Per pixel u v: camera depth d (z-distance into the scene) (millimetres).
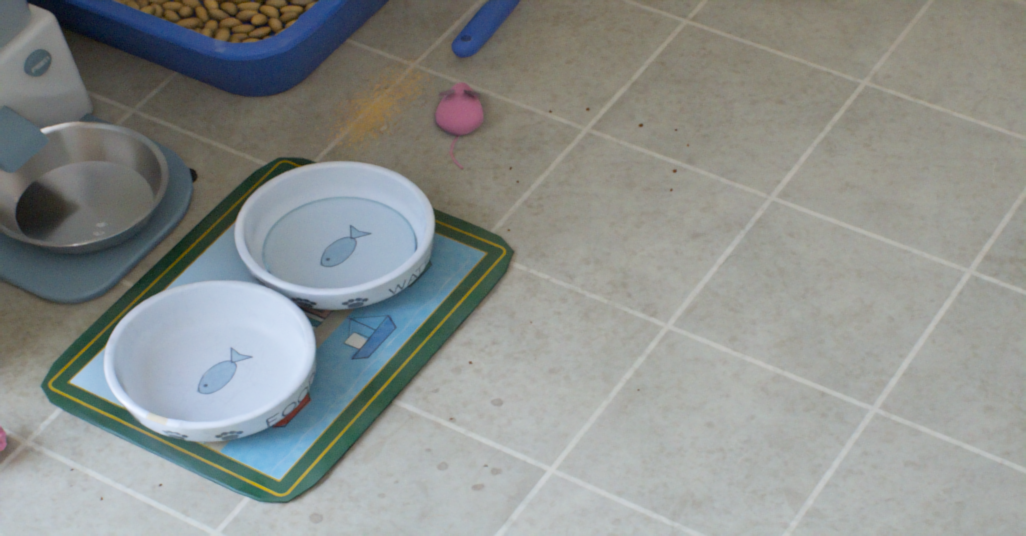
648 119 1358
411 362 1216
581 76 1388
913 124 1348
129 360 1201
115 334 1183
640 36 1414
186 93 1386
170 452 1175
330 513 1149
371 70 1397
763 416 1187
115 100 1383
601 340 1229
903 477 1156
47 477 1170
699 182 1317
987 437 1173
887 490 1150
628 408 1194
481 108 1346
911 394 1196
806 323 1234
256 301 1217
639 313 1243
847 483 1154
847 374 1207
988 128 1344
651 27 1420
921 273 1259
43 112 1309
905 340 1224
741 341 1226
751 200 1305
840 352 1219
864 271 1262
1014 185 1308
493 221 1298
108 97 1385
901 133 1343
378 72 1396
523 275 1266
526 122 1359
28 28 1252
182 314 1225
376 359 1218
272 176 1324
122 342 1189
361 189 1292
